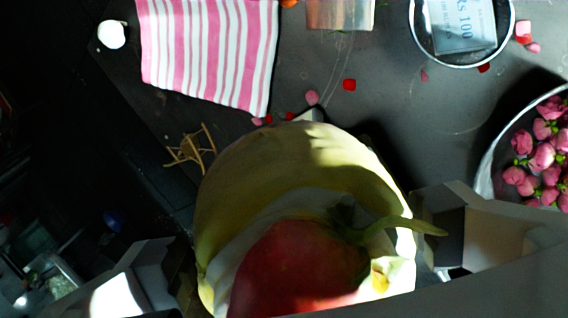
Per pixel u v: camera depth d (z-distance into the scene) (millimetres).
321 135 103
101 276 72
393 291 89
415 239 86
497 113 334
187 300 84
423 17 308
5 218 3626
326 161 86
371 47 358
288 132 103
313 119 405
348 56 376
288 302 63
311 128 105
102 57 550
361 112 411
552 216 52
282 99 449
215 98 468
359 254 71
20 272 4317
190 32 431
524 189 338
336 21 291
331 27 295
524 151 313
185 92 486
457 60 310
